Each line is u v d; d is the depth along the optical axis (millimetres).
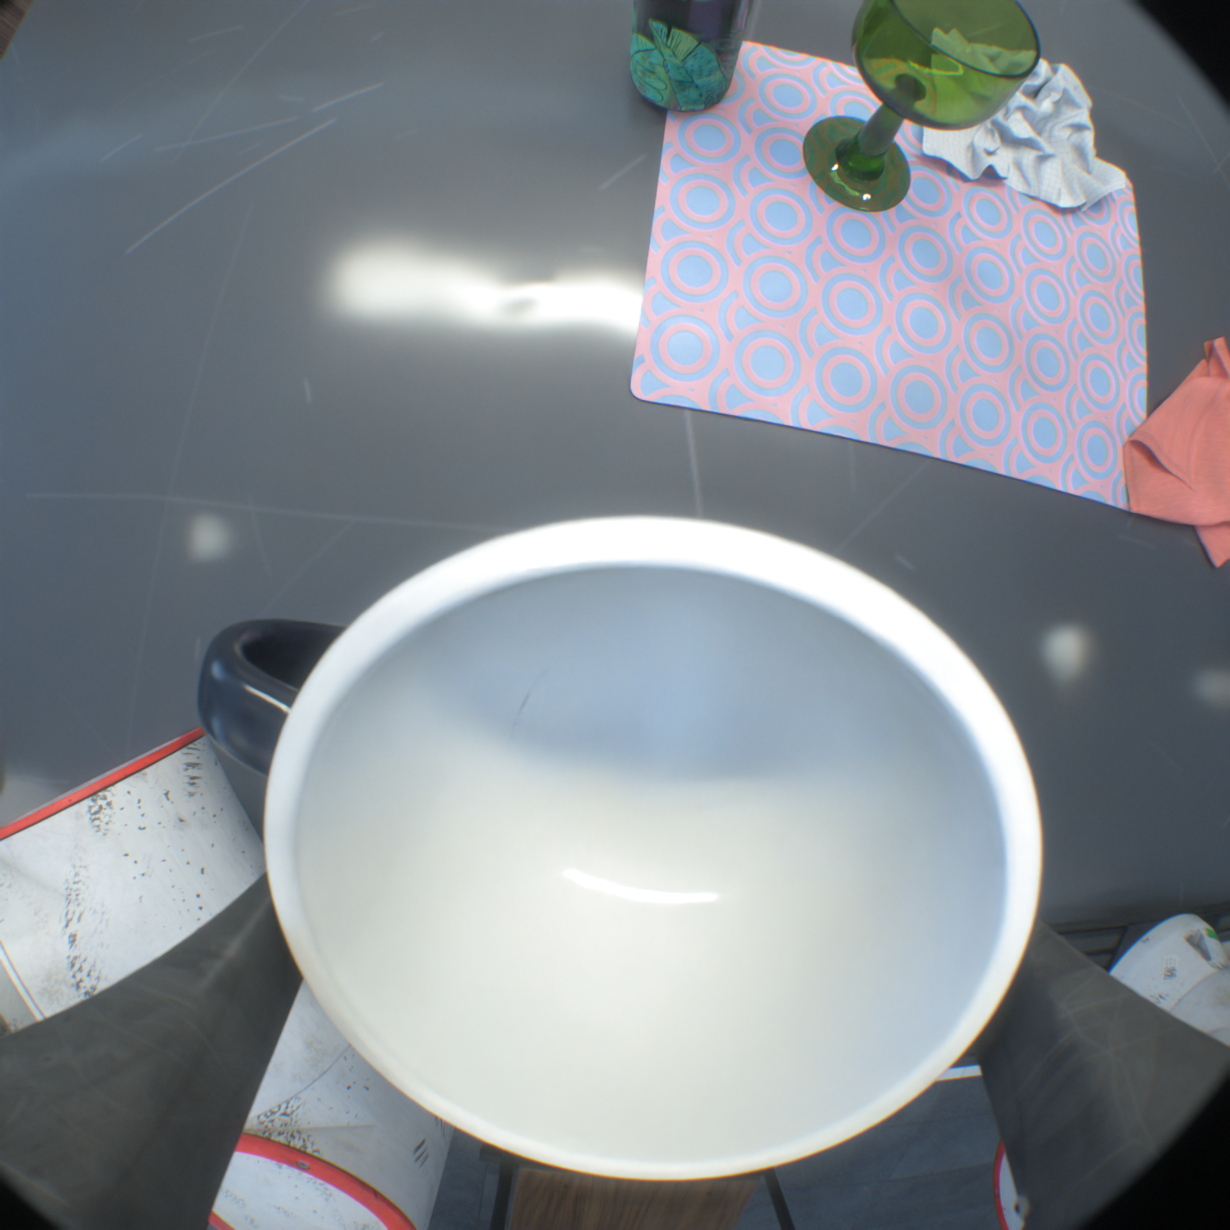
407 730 95
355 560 426
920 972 74
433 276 408
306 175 405
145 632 438
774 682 108
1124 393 386
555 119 395
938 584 410
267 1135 202
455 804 109
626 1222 896
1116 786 415
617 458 413
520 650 106
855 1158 1350
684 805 118
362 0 389
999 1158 303
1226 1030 256
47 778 455
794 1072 79
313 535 426
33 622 444
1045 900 425
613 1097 85
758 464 410
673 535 60
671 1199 885
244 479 425
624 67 388
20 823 192
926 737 79
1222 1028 262
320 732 71
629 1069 90
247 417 422
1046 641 409
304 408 419
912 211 385
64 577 439
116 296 418
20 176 412
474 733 110
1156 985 344
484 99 395
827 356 398
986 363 392
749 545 59
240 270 413
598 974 107
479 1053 86
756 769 114
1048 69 322
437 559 424
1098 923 417
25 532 438
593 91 391
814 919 101
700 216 394
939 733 73
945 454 399
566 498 417
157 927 206
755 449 409
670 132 389
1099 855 420
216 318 417
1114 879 421
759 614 99
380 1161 215
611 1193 888
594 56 388
